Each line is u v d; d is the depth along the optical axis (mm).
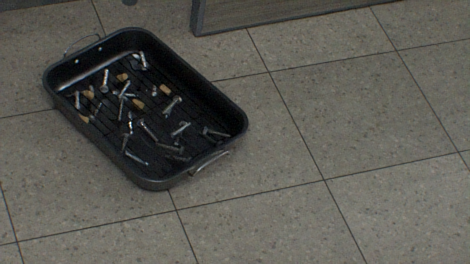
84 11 2811
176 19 2831
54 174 2466
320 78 2756
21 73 2649
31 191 2428
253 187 2509
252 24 2829
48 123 2559
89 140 2541
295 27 2864
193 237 2401
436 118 2715
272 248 2406
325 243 2431
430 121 2706
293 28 2861
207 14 2743
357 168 2581
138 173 2408
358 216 2490
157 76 2694
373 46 2853
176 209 2444
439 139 2671
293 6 2835
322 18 2898
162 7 2854
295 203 2493
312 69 2773
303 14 2870
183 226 2416
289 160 2573
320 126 2652
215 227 2425
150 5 2854
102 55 2680
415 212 2517
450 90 2783
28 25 2756
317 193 2519
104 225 2393
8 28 2742
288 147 2598
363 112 2699
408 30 2909
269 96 2696
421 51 2863
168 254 2364
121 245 2365
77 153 2512
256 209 2470
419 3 2984
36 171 2465
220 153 2455
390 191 2548
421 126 2691
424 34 2906
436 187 2572
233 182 2511
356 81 2764
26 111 2574
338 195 2523
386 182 2564
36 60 2683
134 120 2594
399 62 2826
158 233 2396
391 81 2779
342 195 2524
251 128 2622
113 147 2535
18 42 2715
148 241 2380
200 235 2406
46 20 2775
